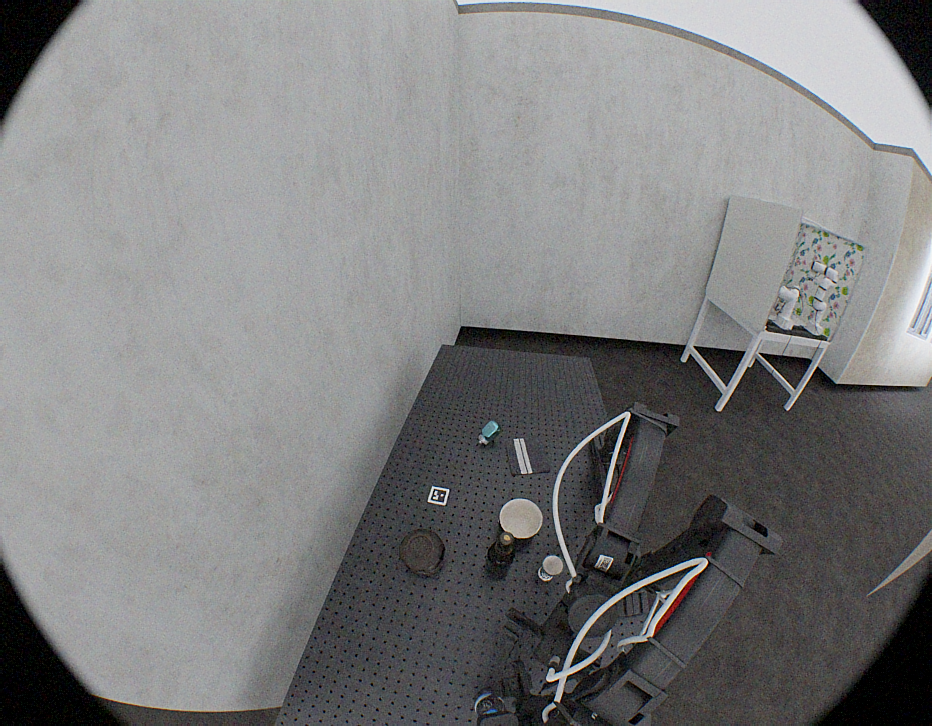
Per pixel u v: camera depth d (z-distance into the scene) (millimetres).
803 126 1091
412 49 862
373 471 1023
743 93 1196
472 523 651
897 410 1199
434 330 1832
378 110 754
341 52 489
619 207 2031
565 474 772
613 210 2055
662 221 2004
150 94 147
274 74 338
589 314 2592
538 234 2286
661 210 1959
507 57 1541
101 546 121
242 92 292
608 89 1542
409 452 851
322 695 261
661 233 2059
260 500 453
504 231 2321
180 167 242
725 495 1264
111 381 188
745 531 178
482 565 554
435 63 1159
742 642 522
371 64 633
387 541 599
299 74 397
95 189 129
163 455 258
